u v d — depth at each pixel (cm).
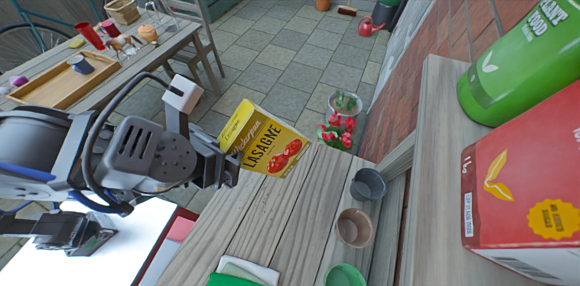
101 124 14.5
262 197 61.3
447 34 72.1
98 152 17.8
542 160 13.9
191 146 21.0
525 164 15.0
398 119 89.7
